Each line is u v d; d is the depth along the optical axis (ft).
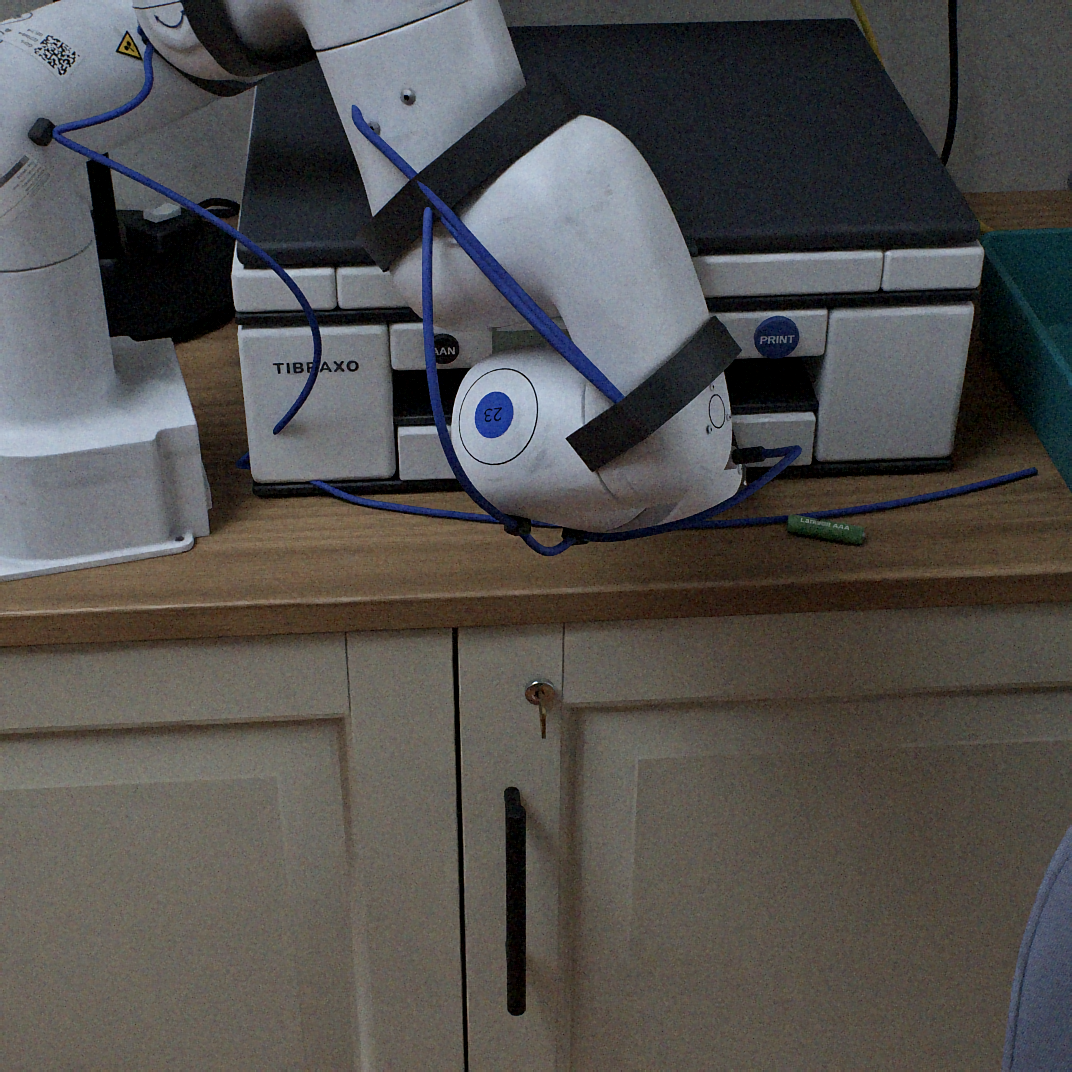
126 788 3.640
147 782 3.636
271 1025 4.049
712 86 3.976
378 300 3.427
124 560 3.483
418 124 2.506
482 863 3.818
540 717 3.517
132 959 3.905
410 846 3.777
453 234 2.517
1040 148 4.802
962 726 3.720
